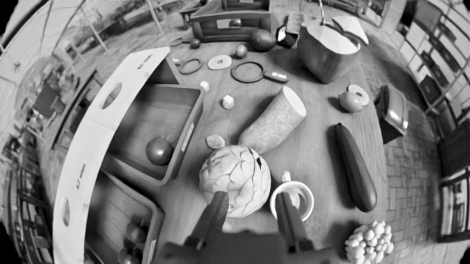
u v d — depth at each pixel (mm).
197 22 434
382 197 202
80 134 174
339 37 244
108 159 310
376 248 116
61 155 1345
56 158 1329
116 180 219
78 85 684
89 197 125
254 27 432
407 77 1454
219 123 329
